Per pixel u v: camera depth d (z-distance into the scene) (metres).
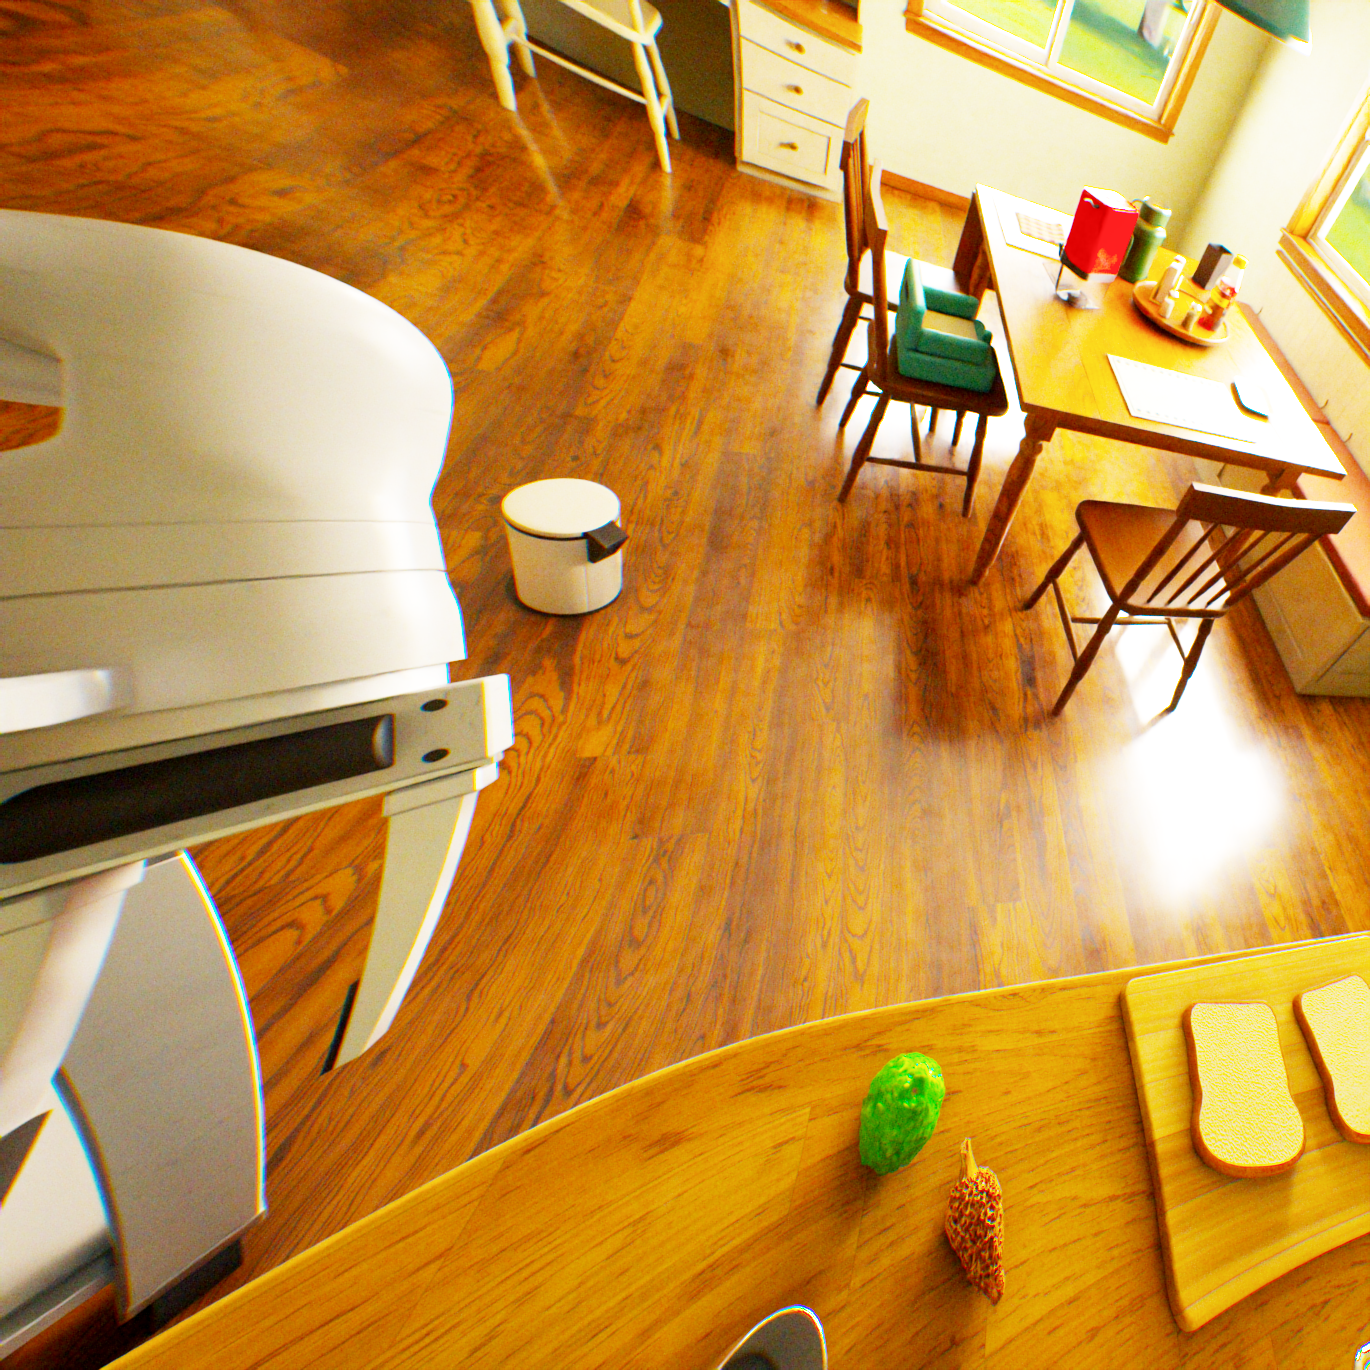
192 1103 0.875
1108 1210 0.599
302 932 1.284
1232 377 2.293
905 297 2.063
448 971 1.271
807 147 3.474
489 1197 0.523
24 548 0.383
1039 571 2.411
